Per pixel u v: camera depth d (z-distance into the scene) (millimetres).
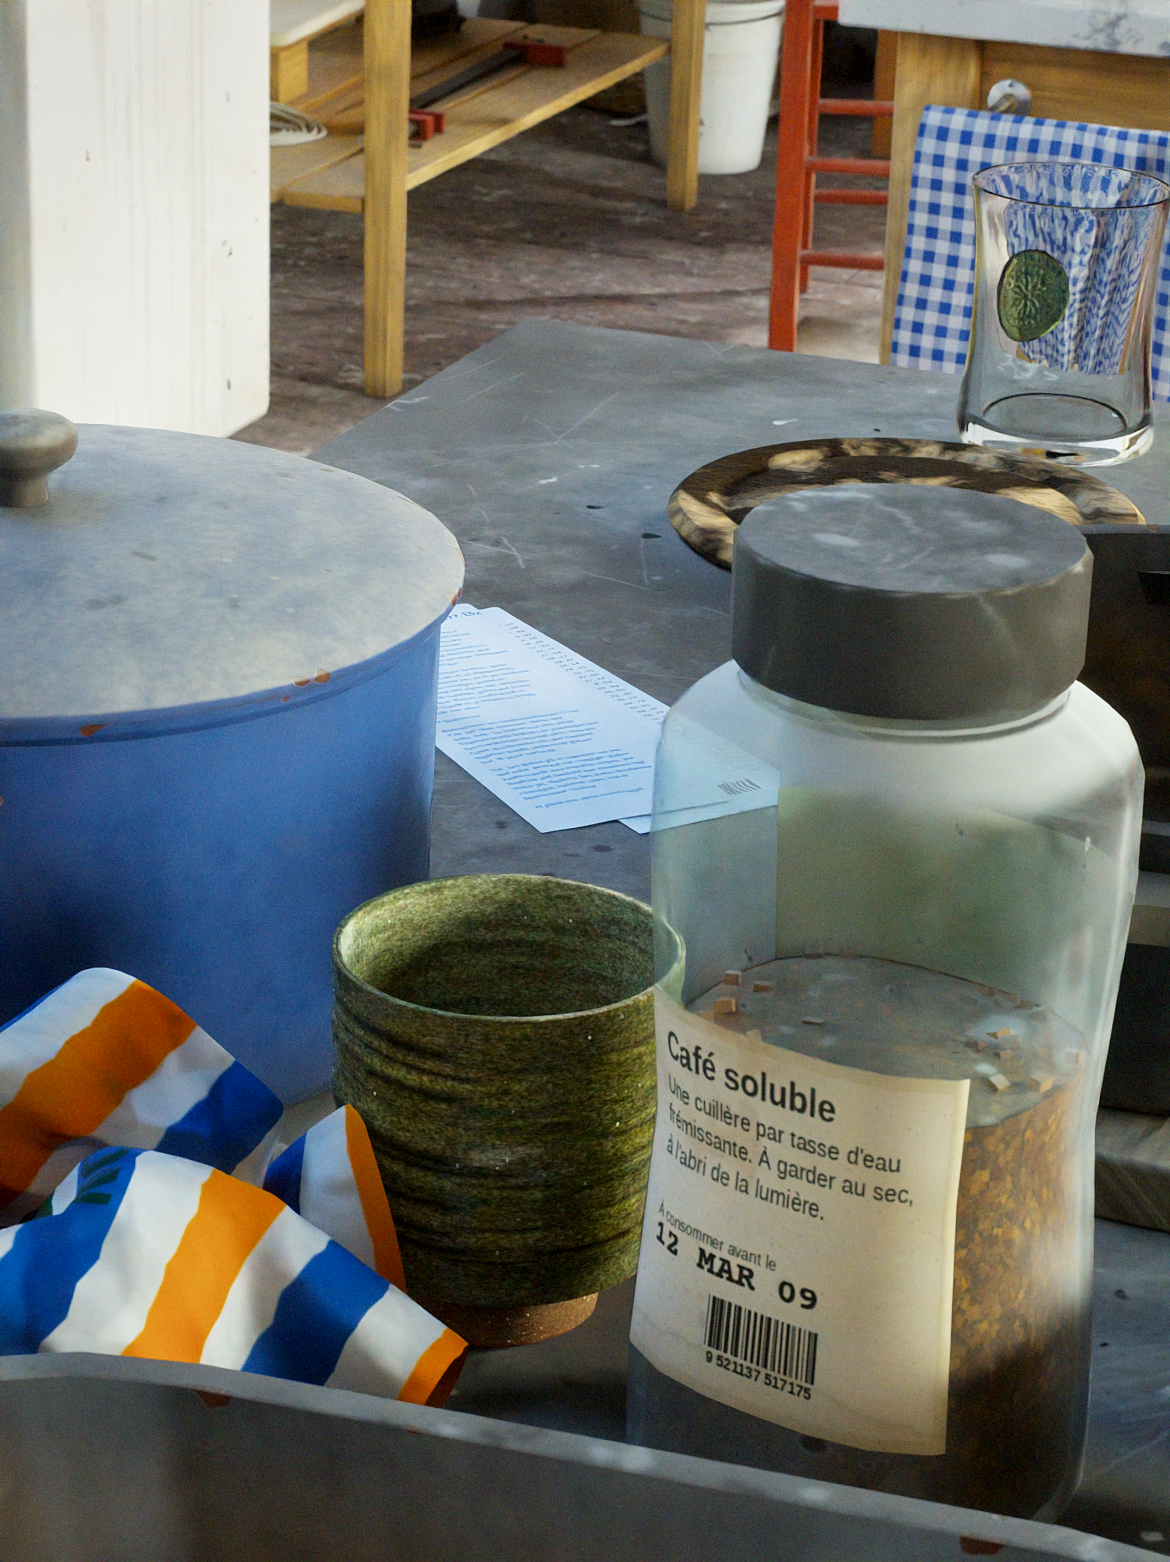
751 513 778
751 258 5398
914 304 2818
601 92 6226
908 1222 775
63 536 986
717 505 1447
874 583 740
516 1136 853
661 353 1679
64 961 946
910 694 744
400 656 976
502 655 1318
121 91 3845
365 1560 735
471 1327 888
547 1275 869
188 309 4066
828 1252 783
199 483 1031
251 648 944
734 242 5479
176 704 923
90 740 923
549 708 1273
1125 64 2844
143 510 1007
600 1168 861
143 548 981
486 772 1220
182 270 4037
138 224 3926
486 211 5608
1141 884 924
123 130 3862
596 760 1231
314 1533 737
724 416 1594
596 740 1247
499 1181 855
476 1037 843
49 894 938
